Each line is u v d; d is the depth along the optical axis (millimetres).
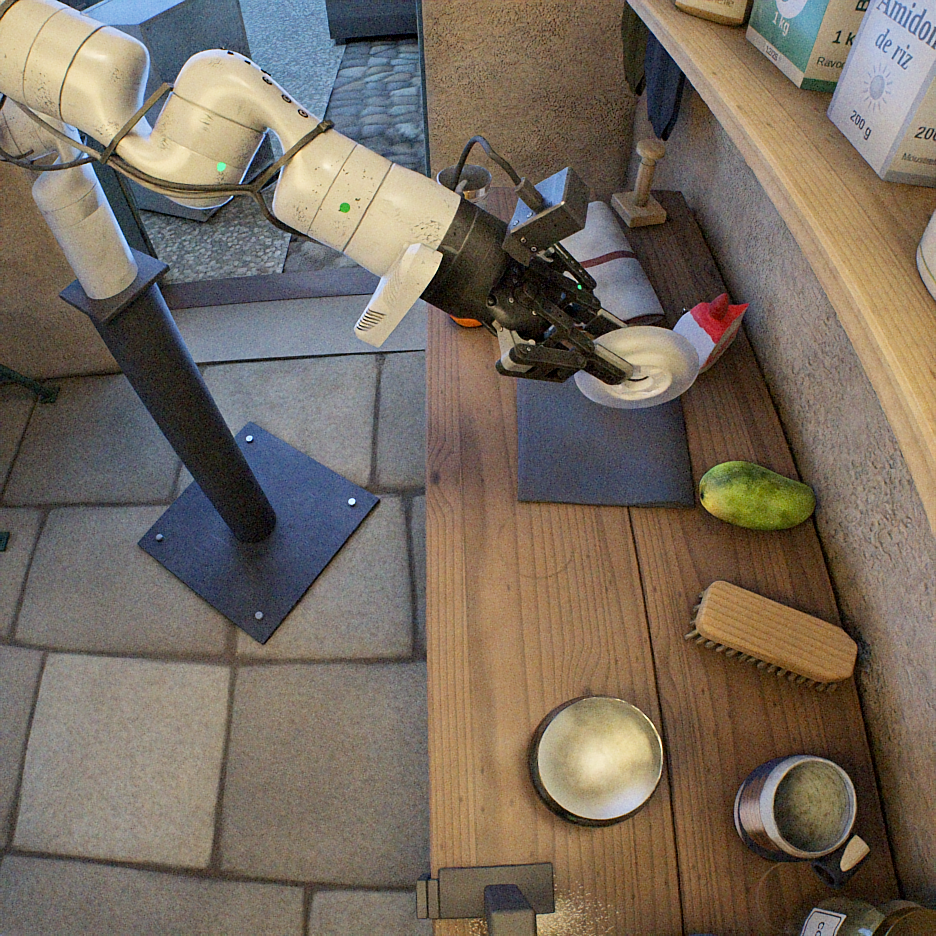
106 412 1792
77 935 1030
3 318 1658
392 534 1564
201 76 316
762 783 449
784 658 531
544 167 1380
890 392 236
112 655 1393
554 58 1134
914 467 222
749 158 343
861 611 599
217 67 317
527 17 1063
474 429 728
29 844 1124
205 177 348
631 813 438
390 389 1811
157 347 956
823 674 520
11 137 599
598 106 1234
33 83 295
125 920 1054
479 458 707
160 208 2316
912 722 488
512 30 1088
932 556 481
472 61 1146
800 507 620
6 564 1511
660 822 496
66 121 324
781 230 719
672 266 884
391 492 1638
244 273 2111
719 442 715
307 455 1694
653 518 663
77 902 1066
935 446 210
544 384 756
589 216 876
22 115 591
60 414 1792
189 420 1113
